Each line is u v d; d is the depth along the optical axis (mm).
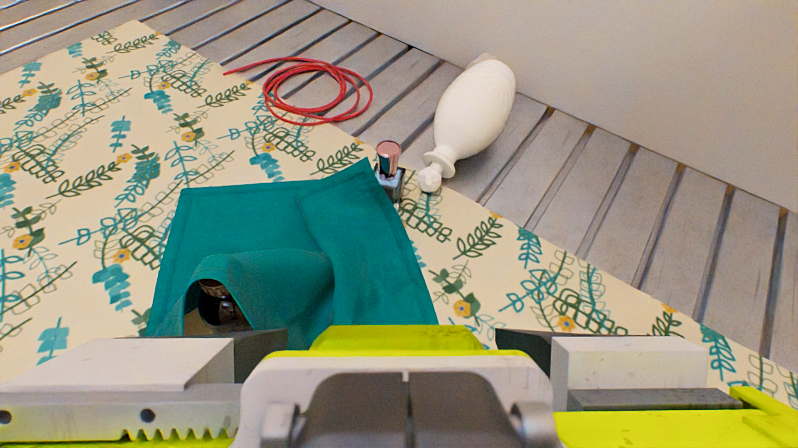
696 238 427
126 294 347
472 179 455
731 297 388
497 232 413
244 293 246
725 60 404
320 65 550
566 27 468
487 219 422
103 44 555
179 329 252
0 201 394
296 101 514
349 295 331
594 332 356
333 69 559
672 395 104
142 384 85
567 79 506
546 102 543
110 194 408
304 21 627
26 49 539
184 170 433
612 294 379
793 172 434
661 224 448
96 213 394
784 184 446
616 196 455
